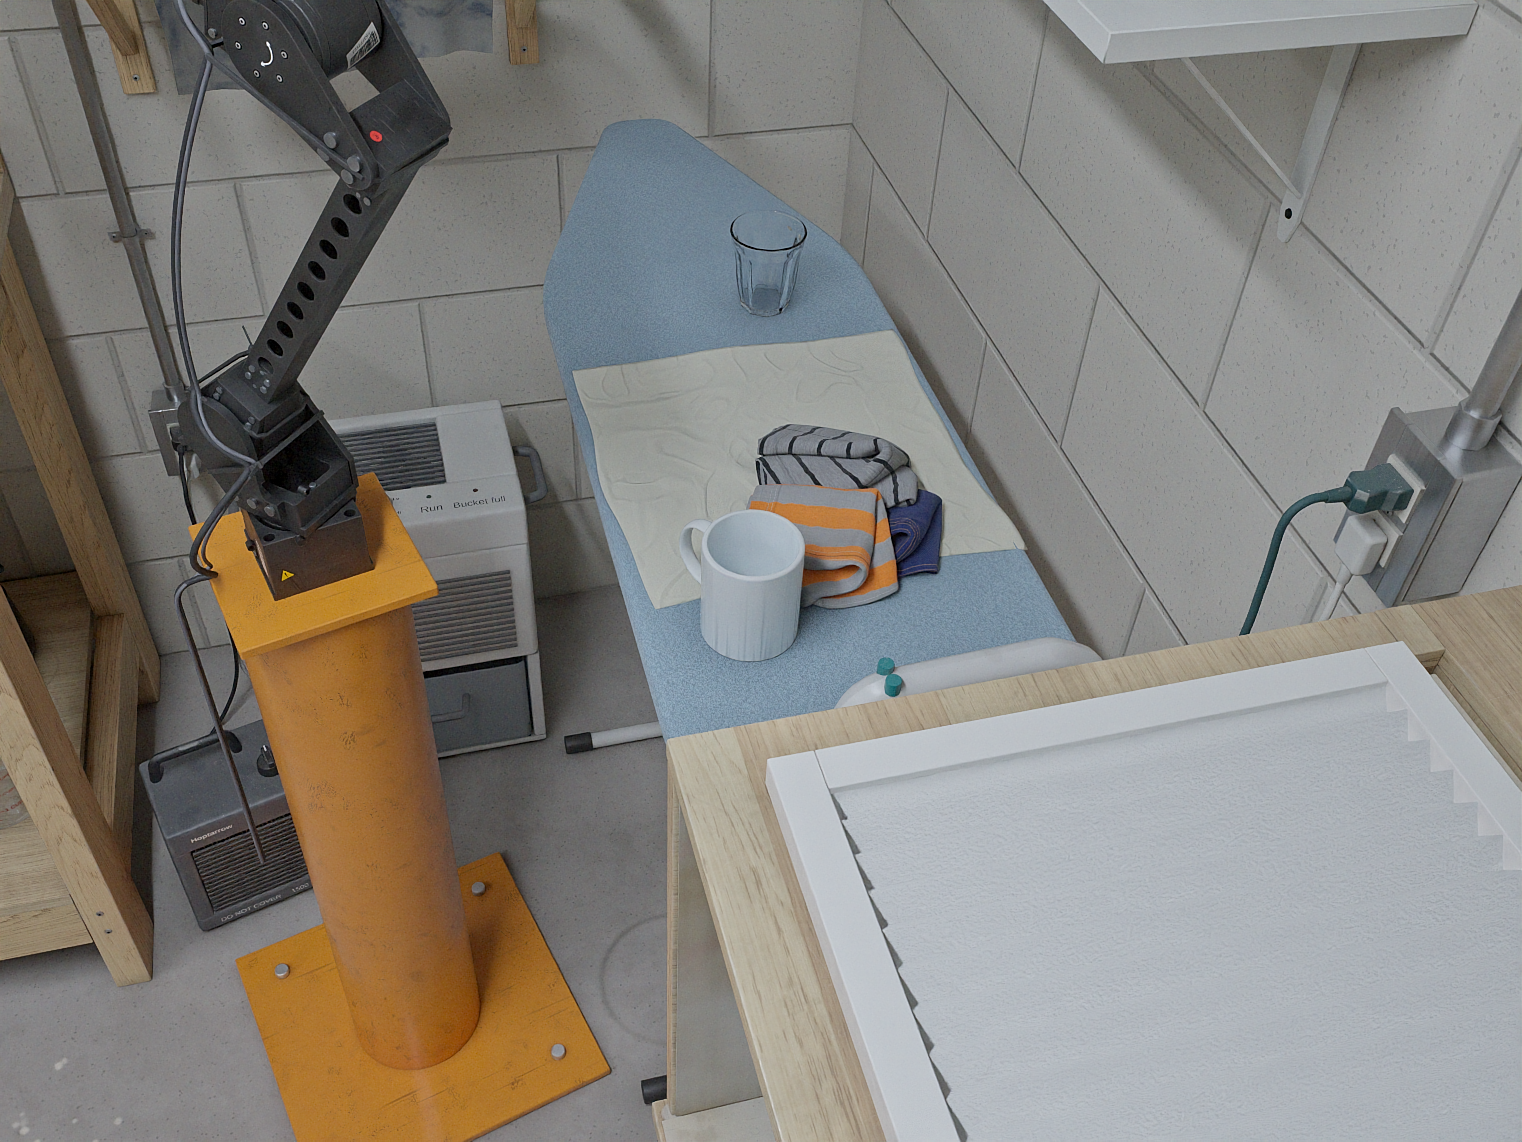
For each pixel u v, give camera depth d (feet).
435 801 5.067
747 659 3.886
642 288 5.140
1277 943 2.123
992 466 5.546
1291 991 2.077
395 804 4.837
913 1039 1.960
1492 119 2.832
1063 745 2.345
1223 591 4.062
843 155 6.626
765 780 2.338
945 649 3.959
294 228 6.167
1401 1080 1.985
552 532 7.746
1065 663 3.417
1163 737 2.394
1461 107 2.907
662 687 3.821
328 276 3.401
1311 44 2.776
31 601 6.886
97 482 6.780
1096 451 4.685
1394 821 2.270
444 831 5.235
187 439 3.984
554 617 7.951
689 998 2.904
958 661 3.375
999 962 2.078
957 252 5.559
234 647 7.082
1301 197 3.430
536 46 5.859
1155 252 4.139
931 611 4.060
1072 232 4.614
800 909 2.169
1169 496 4.274
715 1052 3.091
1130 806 2.275
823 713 2.444
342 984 5.771
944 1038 2.015
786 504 4.194
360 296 6.473
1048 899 2.143
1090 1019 2.004
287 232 6.171
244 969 6.307
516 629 6.678
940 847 2.207
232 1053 6.077
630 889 6.735
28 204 5.798
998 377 5.361
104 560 6.700
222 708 7.391
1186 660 2.569
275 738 4.610
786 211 5.558
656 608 4.017
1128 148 4.197
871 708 2.457
